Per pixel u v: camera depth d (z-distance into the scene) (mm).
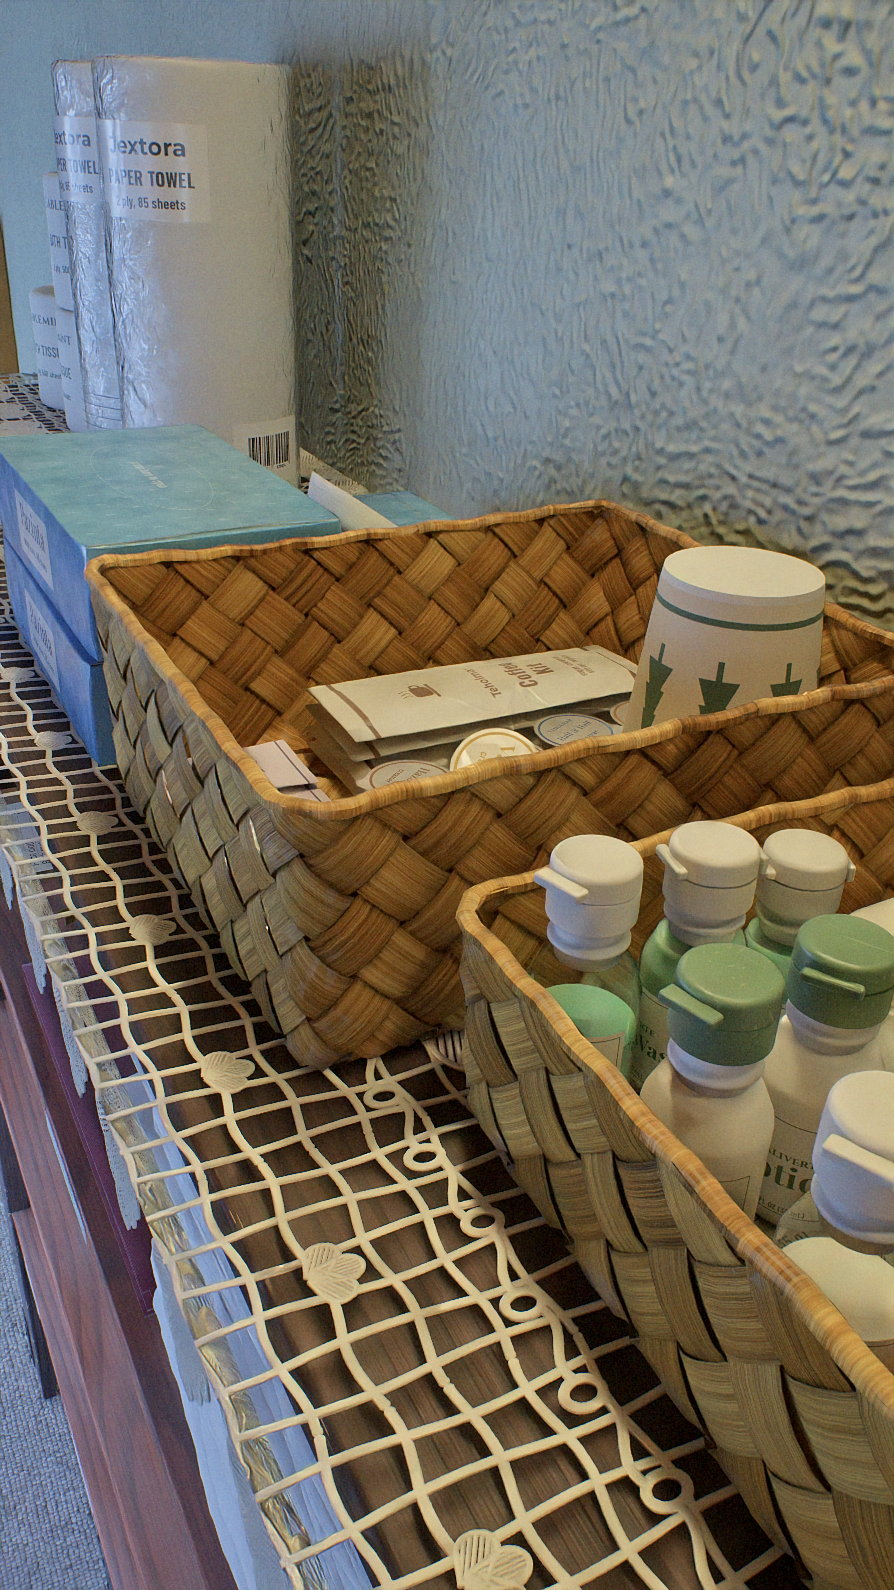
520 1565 243
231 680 527
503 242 695
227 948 407
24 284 1922
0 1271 2002
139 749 457
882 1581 213
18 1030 942
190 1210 546
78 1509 1667
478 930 314
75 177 864
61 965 430
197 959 421
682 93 544
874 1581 216
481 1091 341
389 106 780
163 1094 353
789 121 492
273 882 348
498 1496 260
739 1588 243
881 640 446
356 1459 266
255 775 334
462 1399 274
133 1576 1235
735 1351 240
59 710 580
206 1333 302
